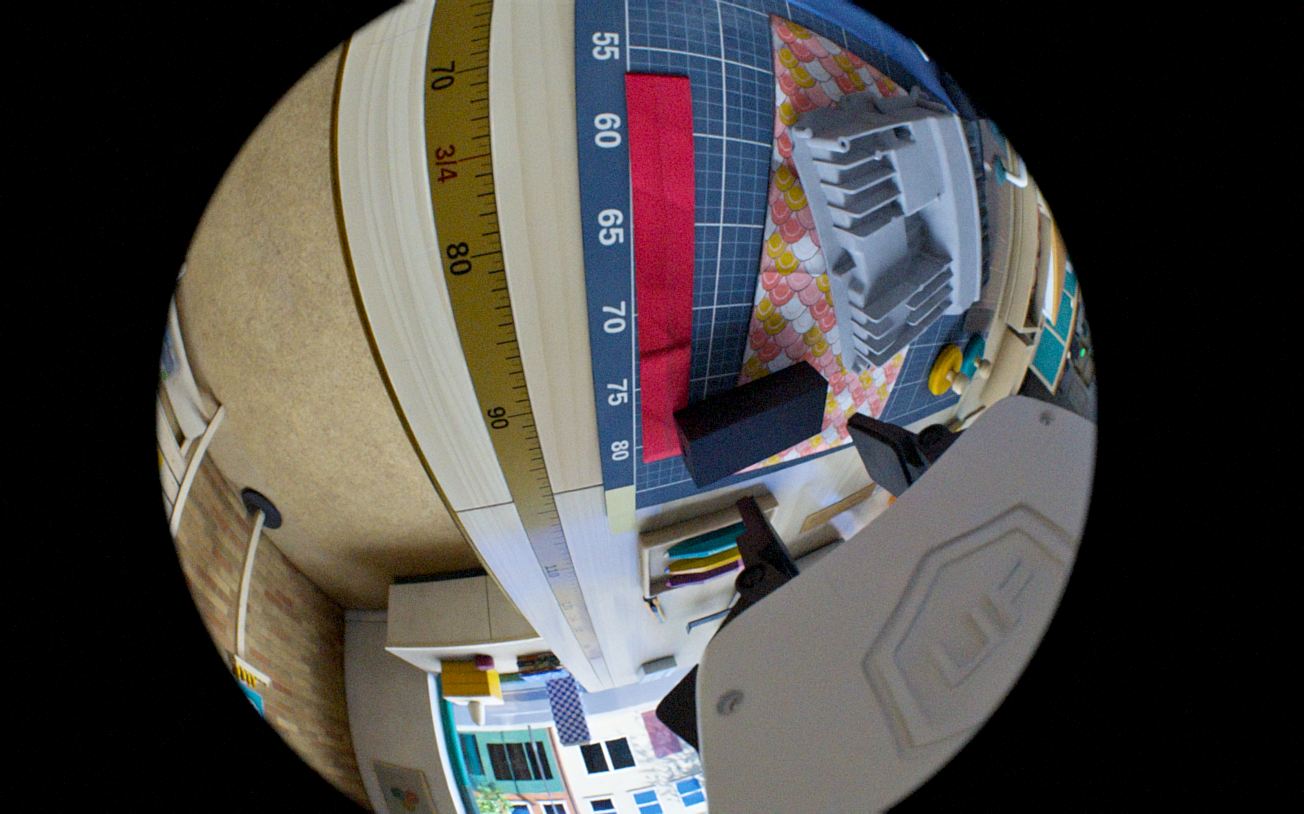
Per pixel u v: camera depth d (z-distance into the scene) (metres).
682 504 0.327
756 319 0.218
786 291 0.209
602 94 0.118
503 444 0.231
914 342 0.282
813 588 0.057
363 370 1.025
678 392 0.237
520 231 0.155
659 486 0.296
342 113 0.078
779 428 0.242
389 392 0.202
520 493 0.263
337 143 0.098
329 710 1.062
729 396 0.243
